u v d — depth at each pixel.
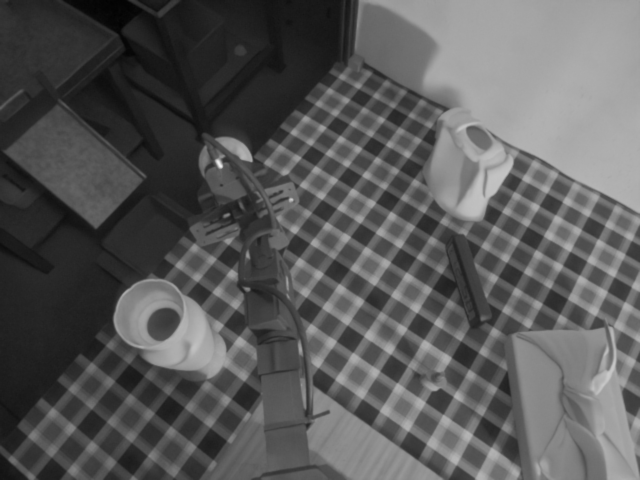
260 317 0.531
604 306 0.988
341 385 0.921
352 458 0.860
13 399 1.727
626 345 0.958
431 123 1.155
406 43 1.085
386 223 1.053
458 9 0.940
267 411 0.502
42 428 0.884
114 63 1.613
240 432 0.873
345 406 0.907
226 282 0.996
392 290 0.995
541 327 0.970
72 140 1.479
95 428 0.885
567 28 0.842
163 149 2.137
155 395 0.909
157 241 1.793
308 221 1.052
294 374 0.526
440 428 0.894
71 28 1.585
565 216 1.066
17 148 1.415
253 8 2.468
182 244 1.027
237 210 0.642
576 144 1.028
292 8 2.472
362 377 0.928
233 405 0.905
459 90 1.108
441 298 0.990
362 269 1.011
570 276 1.012
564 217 1.065
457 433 0.891
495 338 0.960
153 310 0.726
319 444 0.868
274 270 0.590
